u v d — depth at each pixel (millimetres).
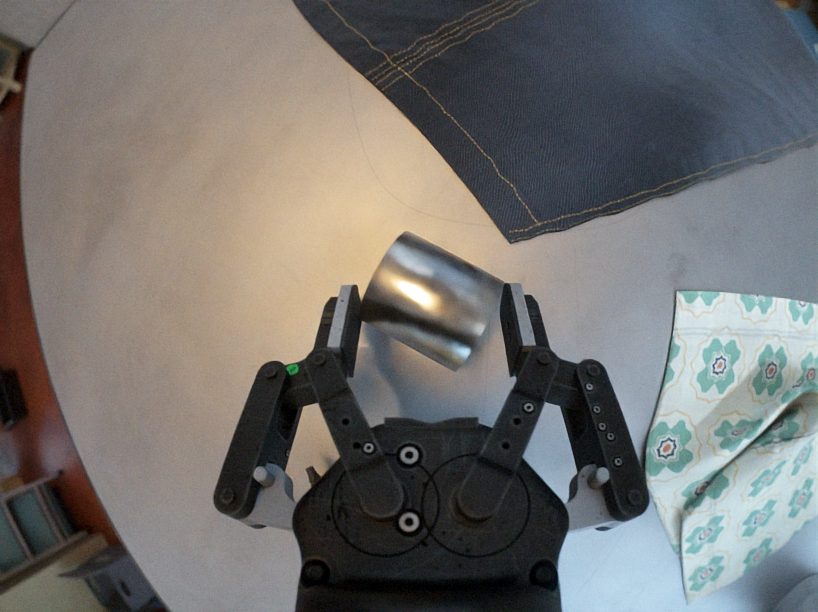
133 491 235
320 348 135
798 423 130
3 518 987
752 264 163
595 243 180
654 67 166
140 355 226
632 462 95
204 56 214
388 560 84
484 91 184
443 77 187
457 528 89
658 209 173
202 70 214
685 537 163
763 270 162
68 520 1416
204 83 214
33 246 252
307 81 201
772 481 148
